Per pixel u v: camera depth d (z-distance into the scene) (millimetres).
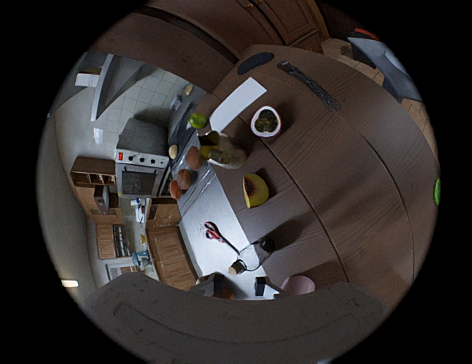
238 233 343
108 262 1076
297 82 168
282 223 185
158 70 595
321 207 147
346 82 101
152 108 892
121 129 823
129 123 728
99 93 130
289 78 178
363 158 105
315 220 150
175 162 676
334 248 124
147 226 1841
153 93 765
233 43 387
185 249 2333
